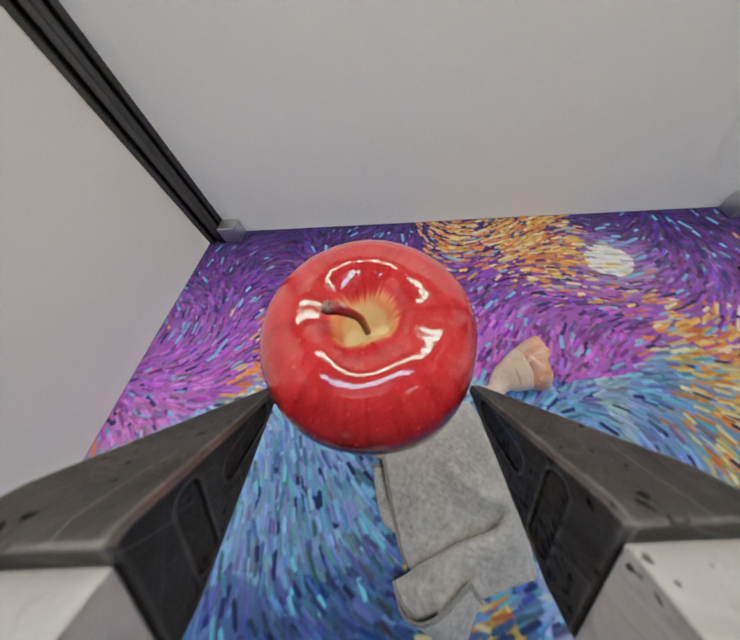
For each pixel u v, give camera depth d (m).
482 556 0.230
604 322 0.380
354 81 0.348
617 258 0.443
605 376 0.338
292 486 0.302
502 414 0.073
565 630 0.225
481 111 0.372
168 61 0.337
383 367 0.063
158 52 0.329
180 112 0.386
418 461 0.291
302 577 0.258
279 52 0.326
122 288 0.390
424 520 0.257
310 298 0.073
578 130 0.388
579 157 0.421
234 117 0.389
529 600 0.236
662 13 0.287
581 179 0.452
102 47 0.327
